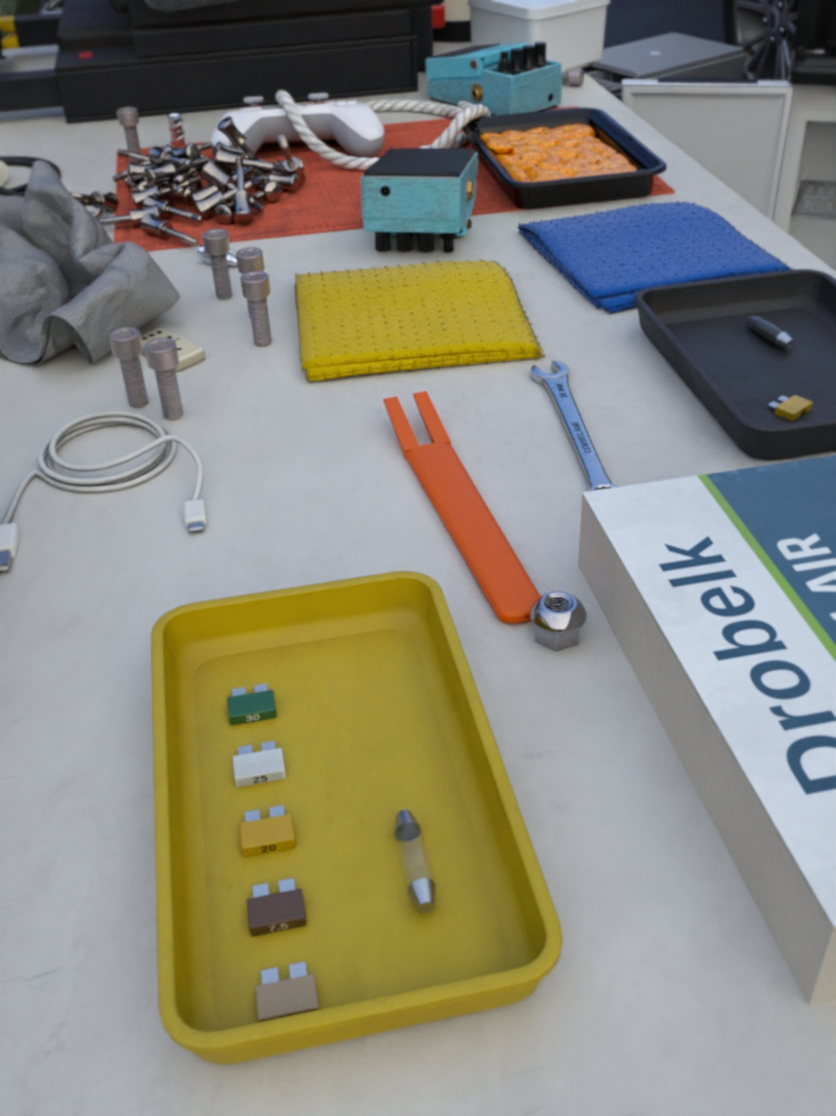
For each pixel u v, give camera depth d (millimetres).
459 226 808
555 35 1190
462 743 433
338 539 554
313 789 421
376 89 1179
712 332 710
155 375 639
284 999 347
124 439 637
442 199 798
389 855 396
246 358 712
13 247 761
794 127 2093
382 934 370
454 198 797
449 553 541
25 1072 341
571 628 474
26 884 396
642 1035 344
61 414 663
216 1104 331
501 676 472
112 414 643
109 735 452
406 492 585
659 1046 341
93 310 685
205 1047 320
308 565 538
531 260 821
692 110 2071
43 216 766
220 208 887
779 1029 344
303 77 1155
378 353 688
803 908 343
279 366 702
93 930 380
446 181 792
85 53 1136
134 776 434
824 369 667
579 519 560
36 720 461
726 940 369
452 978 357
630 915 377
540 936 353
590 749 438
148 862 402
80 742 450
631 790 421
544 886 358
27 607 519
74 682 478
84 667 485
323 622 491
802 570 455
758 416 626
